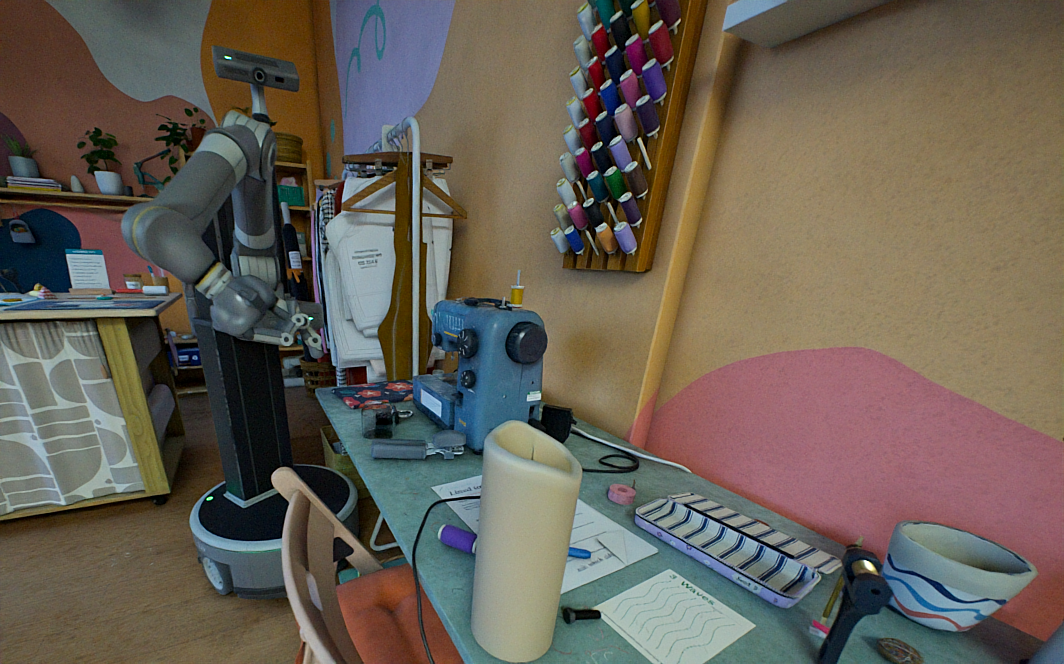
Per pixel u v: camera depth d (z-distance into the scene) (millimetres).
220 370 1326
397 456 821
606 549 584
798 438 699
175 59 2934
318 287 1817
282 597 1466
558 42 992
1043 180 456
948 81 506
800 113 638
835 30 590
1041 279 466
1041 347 472
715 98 713
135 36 2816
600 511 676
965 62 492
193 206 663
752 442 766
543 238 1135
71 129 2854
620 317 937
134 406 1743
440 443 814
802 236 656
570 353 1101
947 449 547
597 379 1026
